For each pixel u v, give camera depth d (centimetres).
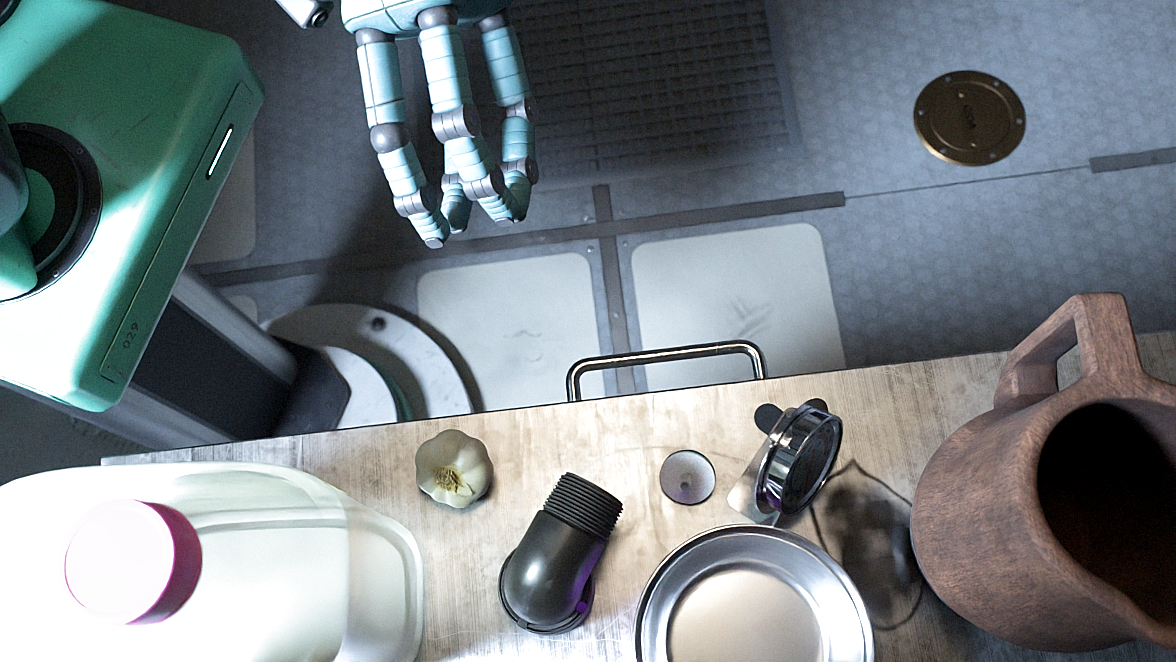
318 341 164.0
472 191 50.2
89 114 71.7
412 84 181.3
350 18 48.4
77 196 69.7
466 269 170.1
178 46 72.5
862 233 165.0
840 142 169.9
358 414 150.0
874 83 172.3
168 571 34.0
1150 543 52.3
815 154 169.7
